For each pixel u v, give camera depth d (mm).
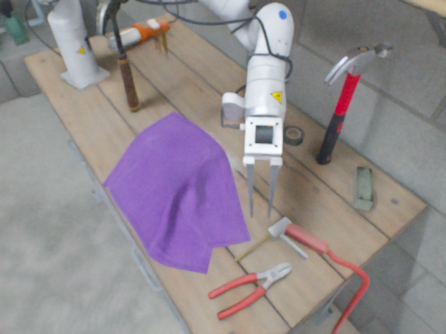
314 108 975
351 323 1362
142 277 1482
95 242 1593
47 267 1508
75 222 1664
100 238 1607
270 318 610
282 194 794
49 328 1341
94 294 1431
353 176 827
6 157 1945
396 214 760
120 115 980
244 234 721
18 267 1507
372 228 735
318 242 687
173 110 993
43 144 2018
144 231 723
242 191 799
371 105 808
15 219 1671
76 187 1807
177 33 1298
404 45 677
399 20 663
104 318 1368
